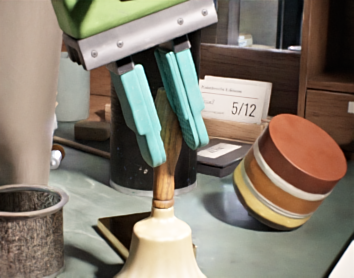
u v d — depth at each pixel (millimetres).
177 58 487
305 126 701
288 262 626
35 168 704
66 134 1047
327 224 718
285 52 1157
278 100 1179
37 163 705
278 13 6361
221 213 742
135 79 479
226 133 1000
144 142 499
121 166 792
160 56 506
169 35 471
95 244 654
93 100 1296
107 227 667
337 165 677
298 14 2942
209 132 1012
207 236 680
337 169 671
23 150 680
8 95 647
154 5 461
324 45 1013
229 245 660
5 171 674
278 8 6351
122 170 792
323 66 1023
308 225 714
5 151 666
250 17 6629
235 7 1288
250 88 1004
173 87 506
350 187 836
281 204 668
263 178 668
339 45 1087
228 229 699
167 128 520
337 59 1087
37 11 637
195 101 499
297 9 2924
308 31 943
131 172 785
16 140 670
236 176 703
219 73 1218
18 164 681
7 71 638
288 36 2963
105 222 679
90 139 1018
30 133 681
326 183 654
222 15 1269
